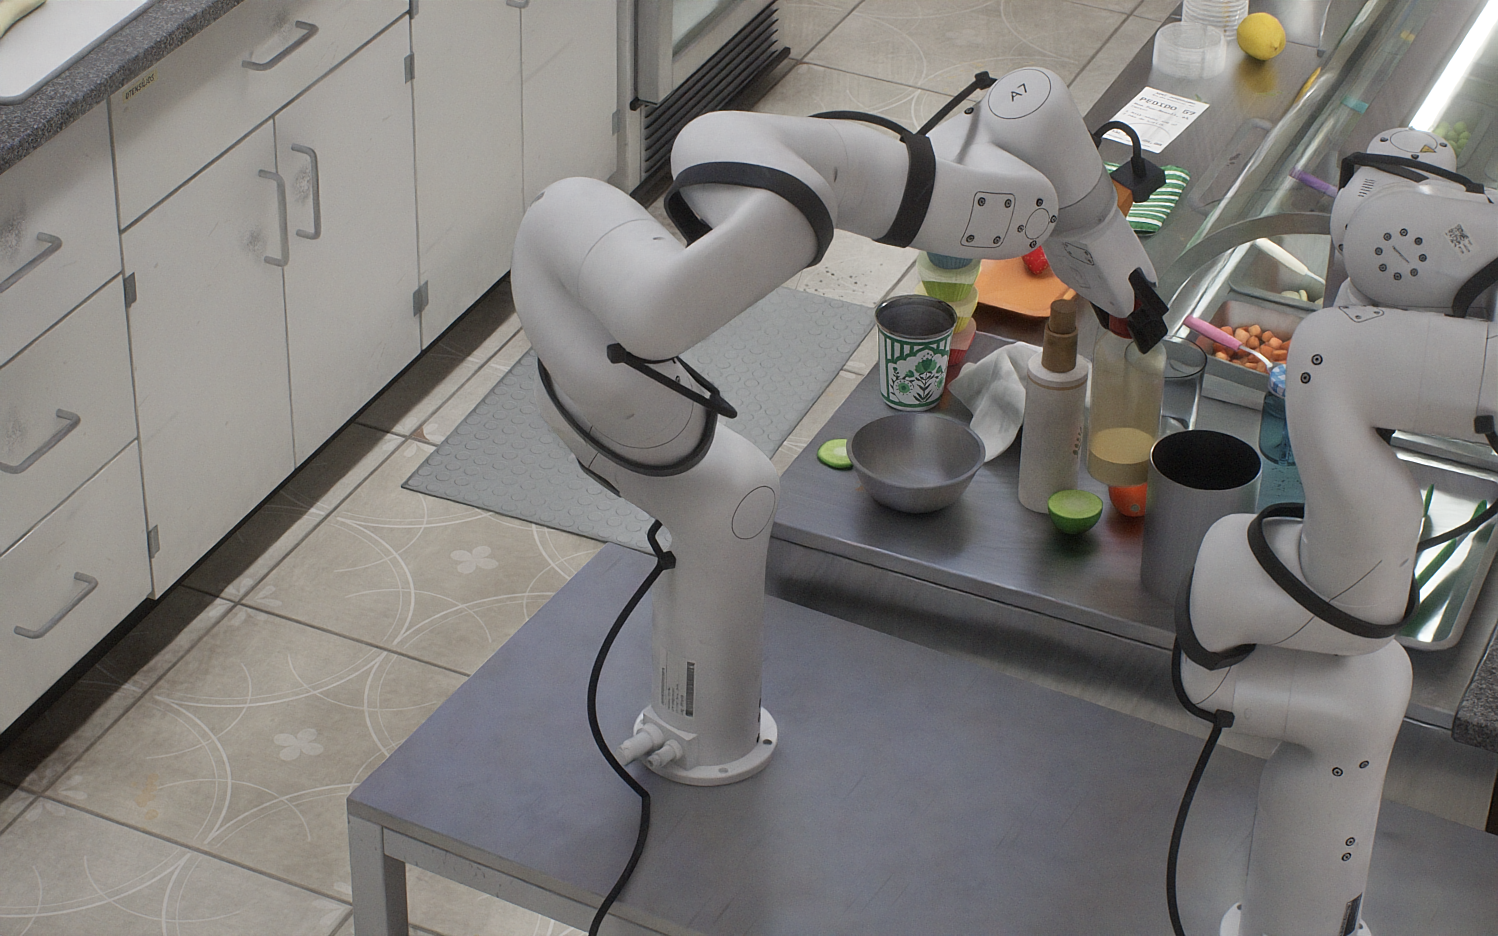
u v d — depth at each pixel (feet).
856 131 8.356
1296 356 7.501
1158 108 12.225
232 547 14.871
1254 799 9.176
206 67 13.200
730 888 8.819
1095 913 8.760
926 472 10.113
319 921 12.754
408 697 13.966
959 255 8.484
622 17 16.871
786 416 15.855
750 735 9.227
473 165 15.657
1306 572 7.779
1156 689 9.579
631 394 8.273
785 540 9.925
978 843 8.996
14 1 12.675
